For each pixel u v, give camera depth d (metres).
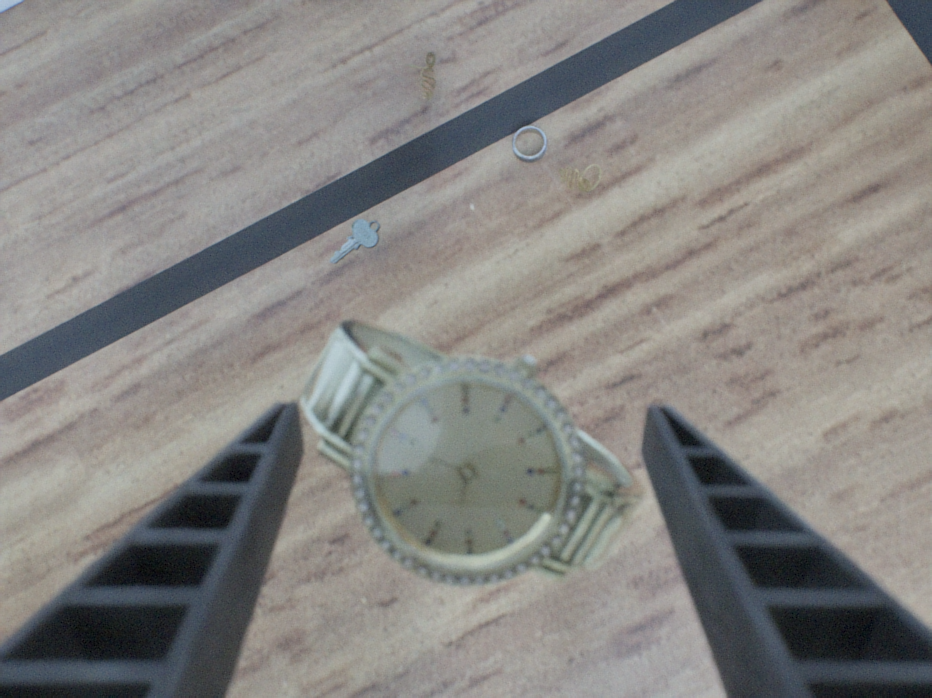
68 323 0.477
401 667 0.430
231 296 0.471
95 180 0.489
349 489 0.447
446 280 0.460
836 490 0.424
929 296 0.435
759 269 0.445
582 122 0.467
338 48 0.488
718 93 0.463
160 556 0.097
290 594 0.441
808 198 0.449
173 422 0.462
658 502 0.125
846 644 0.091
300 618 0.439
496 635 0.428
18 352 0.477
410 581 0.437
